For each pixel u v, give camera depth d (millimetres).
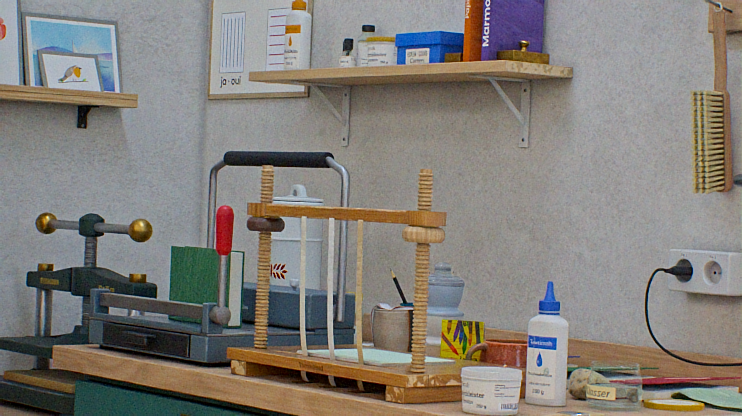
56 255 4082
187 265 3312
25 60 3990
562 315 3386
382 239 3793
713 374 3061
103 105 4049
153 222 4235
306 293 3207
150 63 4217
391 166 3777
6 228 4004
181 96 4272
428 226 2671
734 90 3089
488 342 2950
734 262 3033
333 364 2776
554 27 3423
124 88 4177
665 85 3208
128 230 3619
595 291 3324
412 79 3604
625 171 3275
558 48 3414
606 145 3313
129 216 4195
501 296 3513
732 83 3093
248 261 4156
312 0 3993
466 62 3354
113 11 4153
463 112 3612
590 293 3333
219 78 4253
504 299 3507
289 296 3240
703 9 3146
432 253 3671
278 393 2838
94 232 3748
